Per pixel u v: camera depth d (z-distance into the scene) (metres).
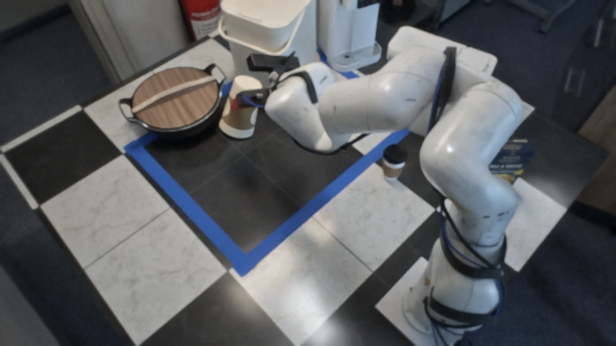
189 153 1.255
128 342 0.950
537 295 1.805
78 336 1.717
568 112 1.818
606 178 1.716
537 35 2.801
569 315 1.757
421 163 0.533
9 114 2.416
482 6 2.987
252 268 1.048
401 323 0.961
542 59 2.665
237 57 1.247
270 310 0.989
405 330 0.953
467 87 0.574
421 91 0.564
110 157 1.248
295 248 1.079
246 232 1.105
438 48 1.108
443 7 2.666
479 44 2.751
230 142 1.278
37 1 2.795
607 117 1.515
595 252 1.917
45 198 1.167
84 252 1.075
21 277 1.838
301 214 1.135
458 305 0.622
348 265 1.052
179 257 1.066
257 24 1.101
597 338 1.704
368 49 1.512
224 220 1.126
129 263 1.057
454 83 0.583
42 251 1.931
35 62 2.668
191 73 1.311
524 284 1.833
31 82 2.565
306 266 1.051
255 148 1.265
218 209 1.145
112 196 1.170
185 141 1.281
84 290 1.826
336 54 1.462
